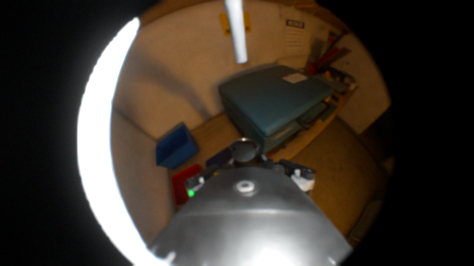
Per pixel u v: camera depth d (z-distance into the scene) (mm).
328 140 1296
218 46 398
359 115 902
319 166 1141
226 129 697
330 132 1357
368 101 639
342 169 983
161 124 581
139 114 427
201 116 736
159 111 508
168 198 461
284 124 283
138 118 438
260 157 168
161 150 605
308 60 732
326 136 1344
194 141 649
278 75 435
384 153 667
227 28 322
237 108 383
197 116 715
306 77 392
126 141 338
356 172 854
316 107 344
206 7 189
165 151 645
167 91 453
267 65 637
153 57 272
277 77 422
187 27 243
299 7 213
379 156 719
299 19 324
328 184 965
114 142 253
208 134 709
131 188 260
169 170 612
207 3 172
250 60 553
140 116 440
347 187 820
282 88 359
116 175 211
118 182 207
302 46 562
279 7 245
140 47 194
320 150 1258
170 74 393
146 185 359
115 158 236
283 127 302
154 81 365
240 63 545
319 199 909
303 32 431
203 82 540
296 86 354
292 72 442
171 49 295
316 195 953
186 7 155
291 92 334
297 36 462
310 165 1193
